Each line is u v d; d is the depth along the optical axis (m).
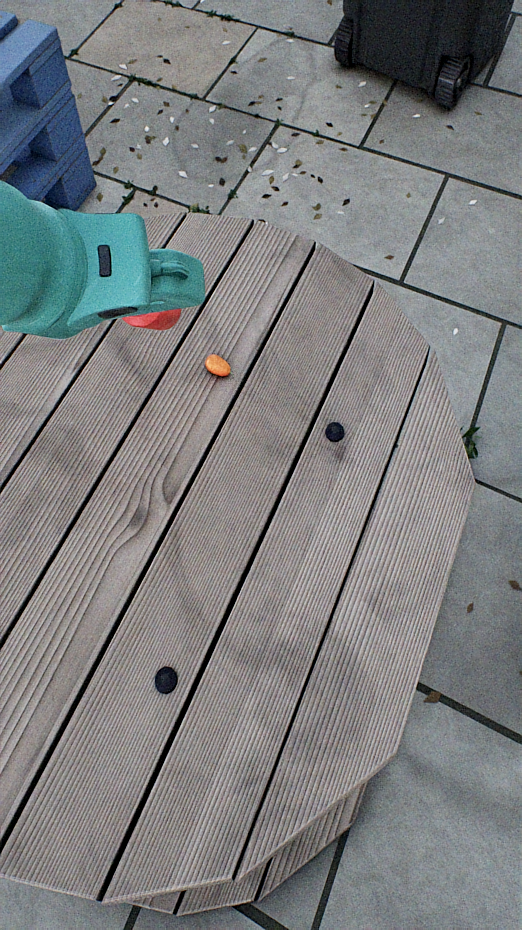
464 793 1.187
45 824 0.677
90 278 0.504
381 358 0.955
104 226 0.503
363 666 0.744
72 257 0.484
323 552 0.812
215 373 0.940
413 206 1.944
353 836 1.160
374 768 0.692
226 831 0.668
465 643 1.317
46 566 0.823
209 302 1.021
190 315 1.009
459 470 0.861
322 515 0.837
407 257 1.843
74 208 1.978
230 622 0.774
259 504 0.848
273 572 0.802
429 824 1.165
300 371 0.949
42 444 0.905
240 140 2.127
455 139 2.089
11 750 0.713
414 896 1.113
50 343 0.993
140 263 0.506
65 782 0.696
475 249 1.849
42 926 1.112
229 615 0.780
